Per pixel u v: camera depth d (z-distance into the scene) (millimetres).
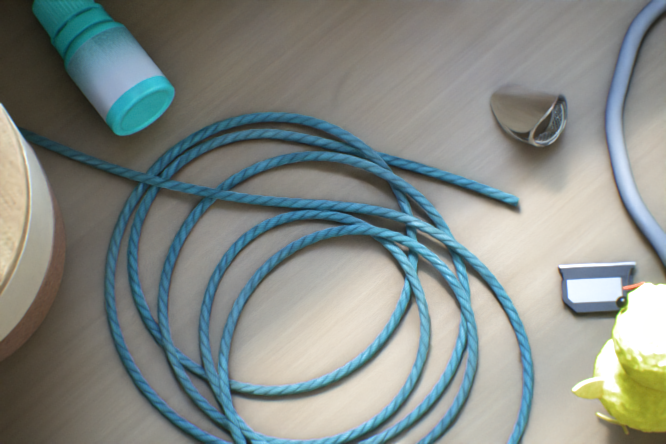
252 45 568
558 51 567
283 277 554
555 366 548
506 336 550
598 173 559
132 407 546
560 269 551
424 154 561
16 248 419
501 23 569
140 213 554
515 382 547
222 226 557
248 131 559
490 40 568
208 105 564
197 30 569
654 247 550
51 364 549
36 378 548
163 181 552
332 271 554
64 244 501
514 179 559
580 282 550
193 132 563
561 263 554
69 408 546
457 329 550
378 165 552
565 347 549
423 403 543
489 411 546
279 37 568
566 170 560
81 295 553
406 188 551
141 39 568
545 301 552
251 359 549
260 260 555
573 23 569
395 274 554
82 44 543
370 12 570
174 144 562
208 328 547
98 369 549
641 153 561
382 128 563
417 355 545
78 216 558
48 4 552
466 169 560
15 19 570
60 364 549
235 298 553
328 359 549
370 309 552
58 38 550
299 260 555
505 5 570
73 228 557
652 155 560
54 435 545
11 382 548
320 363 549
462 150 561
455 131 562
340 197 558
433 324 551
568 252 555
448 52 567
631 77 565
